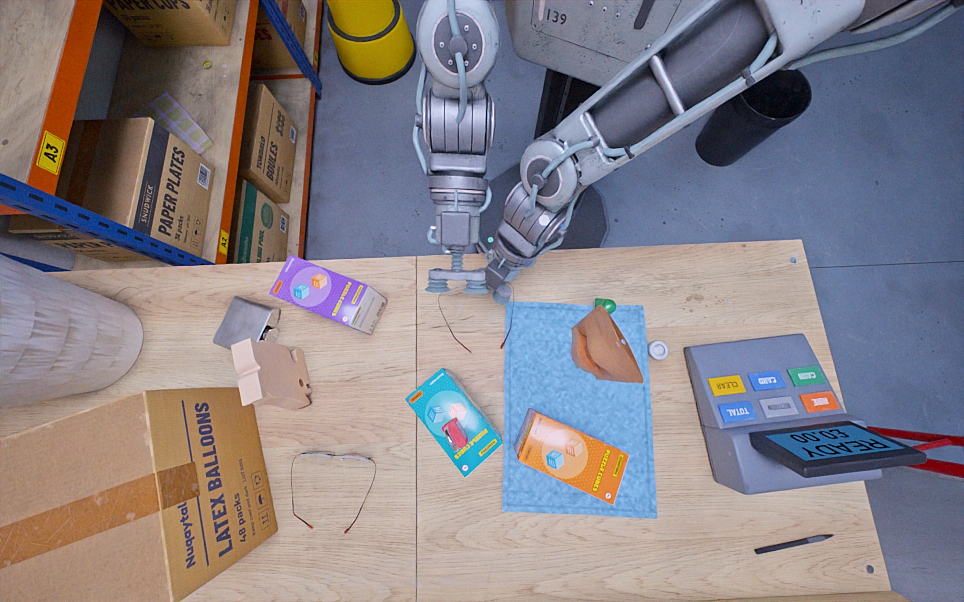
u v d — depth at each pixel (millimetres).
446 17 272
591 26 518
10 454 426
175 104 1169
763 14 216
